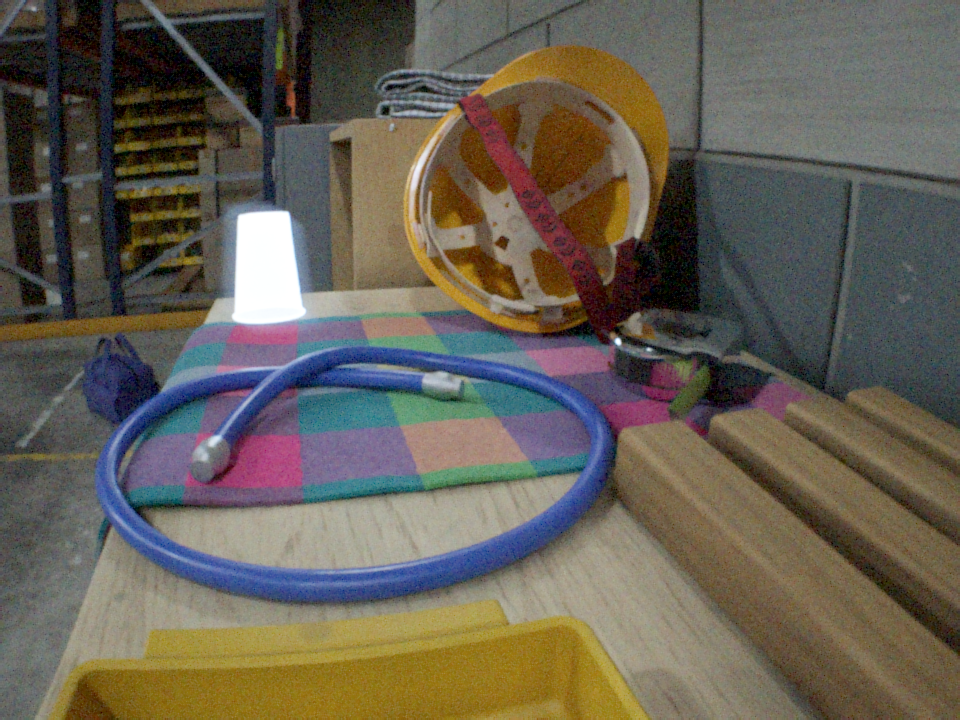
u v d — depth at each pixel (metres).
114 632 0.183
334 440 0.339
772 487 0.255
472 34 1.282
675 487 0.241
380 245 0.718
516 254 0.632
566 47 0.543
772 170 0.472
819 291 0.432
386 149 0.688
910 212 0.338
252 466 0.304
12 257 3.316
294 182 1.319
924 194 0.326
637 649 0.195
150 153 4.993
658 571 0.238
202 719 0.137
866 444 0.265
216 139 4.205
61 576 1.322
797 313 0.458
